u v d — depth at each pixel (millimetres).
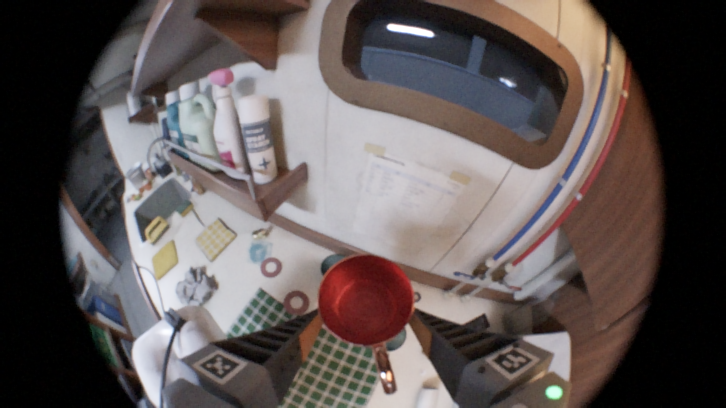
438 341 67
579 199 147
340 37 184
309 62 230
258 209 276
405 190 340
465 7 95
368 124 280
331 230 520
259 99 240
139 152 754
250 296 403
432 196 325
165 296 268
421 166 295
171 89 357
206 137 292
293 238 594
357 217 439
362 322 185
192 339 92
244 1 76
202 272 399
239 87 295
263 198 276
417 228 393
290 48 215
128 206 410
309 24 177
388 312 193
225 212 615
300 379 260
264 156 318
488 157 236
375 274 197
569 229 187
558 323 238
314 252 567
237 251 502
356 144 313
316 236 550
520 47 112
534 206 241
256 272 466
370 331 177
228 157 310
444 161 274
